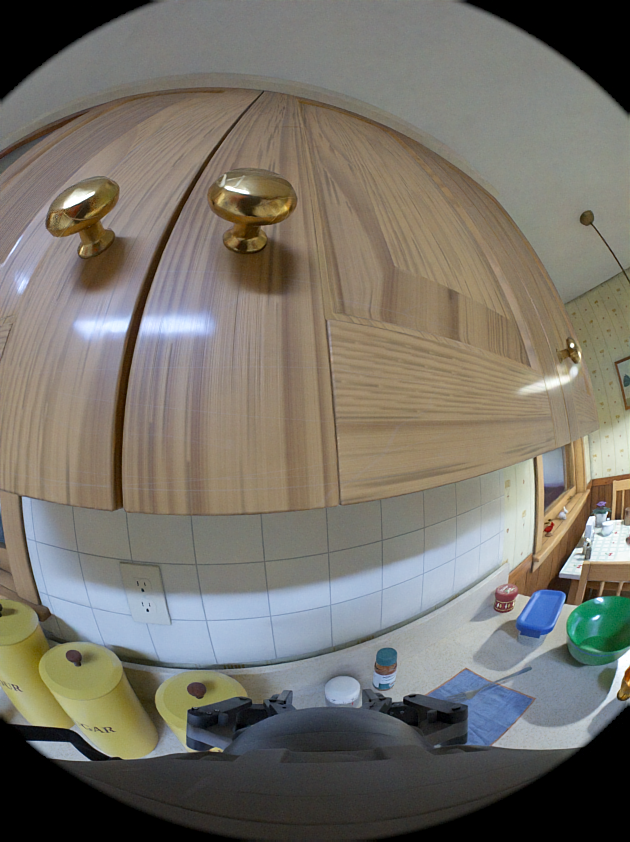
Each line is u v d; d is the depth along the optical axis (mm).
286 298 89
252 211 63
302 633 319
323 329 91
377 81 268
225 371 76
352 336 94
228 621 292
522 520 573
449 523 460
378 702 67
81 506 51
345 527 390
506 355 152
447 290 132
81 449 55
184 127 107
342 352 91
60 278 60
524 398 136
